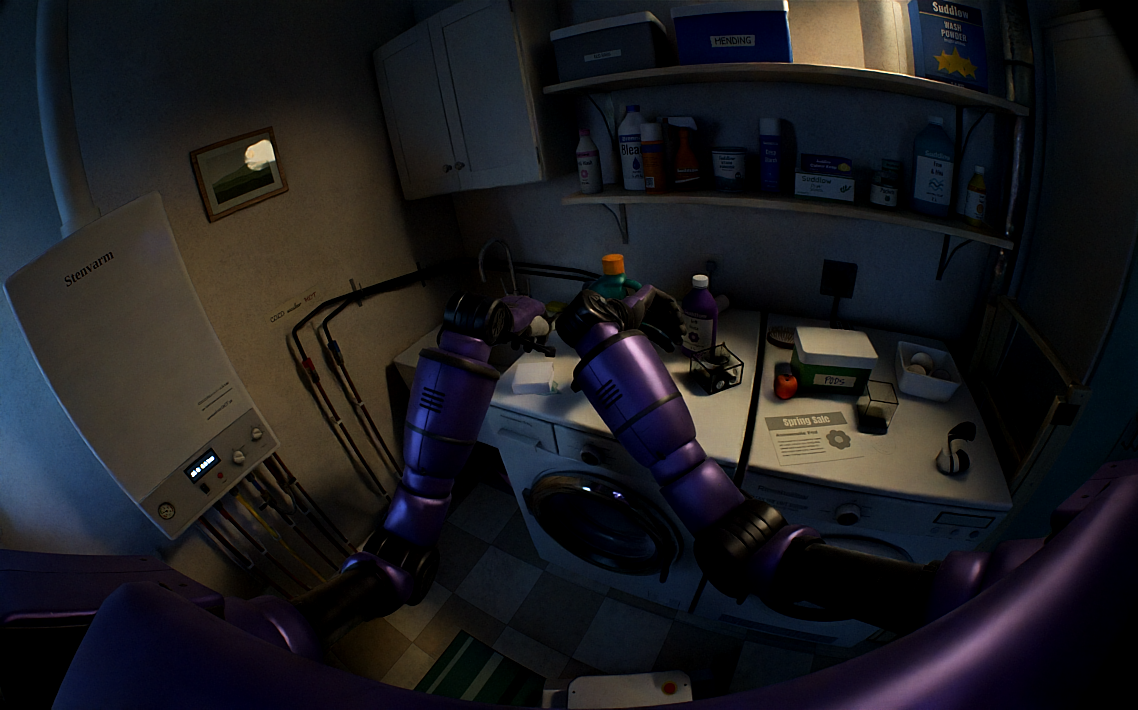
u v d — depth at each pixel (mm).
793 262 1109
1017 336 621
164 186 675
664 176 996
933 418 619
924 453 556
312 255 1183
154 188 648
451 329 620
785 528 403
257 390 1064
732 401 852
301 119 1009
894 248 879
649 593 1234
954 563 164
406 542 561
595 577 1374
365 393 1477
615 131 1188
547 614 1315
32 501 325
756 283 1221
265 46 792
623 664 1082
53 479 409
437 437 565
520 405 980
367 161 1291
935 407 642
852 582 255
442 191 1340
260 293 1035
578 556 1202
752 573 373
